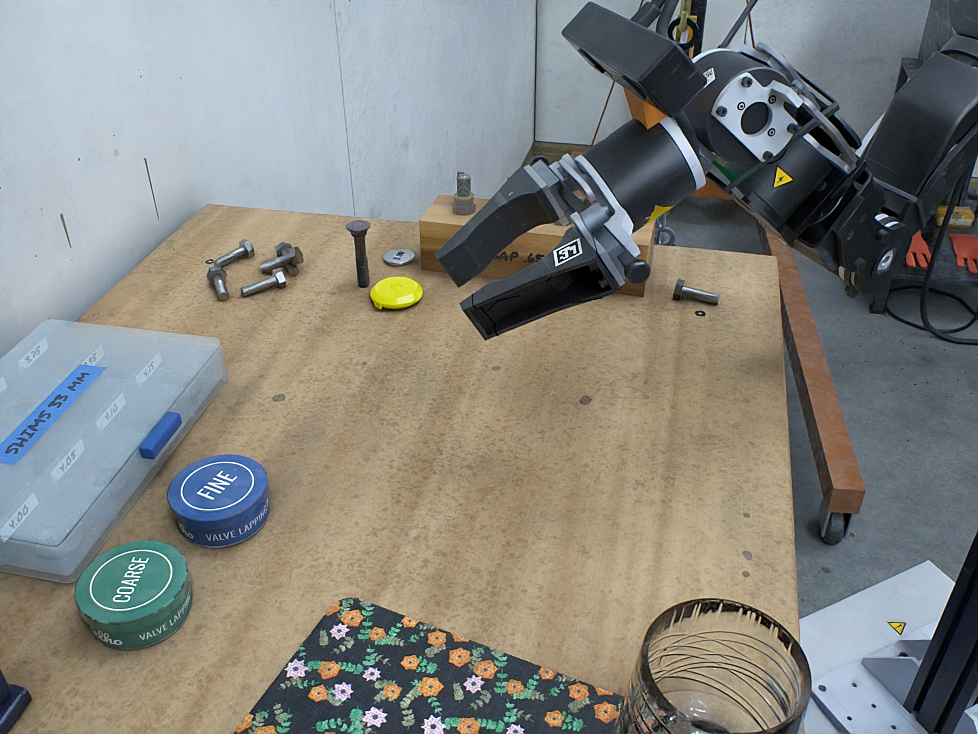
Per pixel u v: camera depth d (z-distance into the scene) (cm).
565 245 50.0
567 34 53.7
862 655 104.3
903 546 182.3
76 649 54.2
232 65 111.2
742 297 87.4
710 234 297.3
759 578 58.3
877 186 61.6
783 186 57.2
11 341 79.2
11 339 79.2
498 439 70.2
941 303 260.2
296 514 63.7
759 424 71.3
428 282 90.4
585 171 52.6
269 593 57.8
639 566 59.3
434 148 203.5
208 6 104.0
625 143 51.6
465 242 56.9
